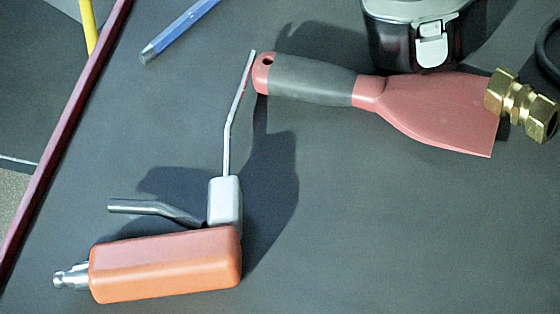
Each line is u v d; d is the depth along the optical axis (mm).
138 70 1052
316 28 1043
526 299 860
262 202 950
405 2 949
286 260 916
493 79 934
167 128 1010
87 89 1046
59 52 2273
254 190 958
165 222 956
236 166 975
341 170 954
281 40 1042
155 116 1020
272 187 957
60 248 960
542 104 915
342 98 977
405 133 952
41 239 969
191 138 999
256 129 992
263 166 970
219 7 1077
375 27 970
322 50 1027
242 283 912
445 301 872
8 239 961
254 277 913
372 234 915
